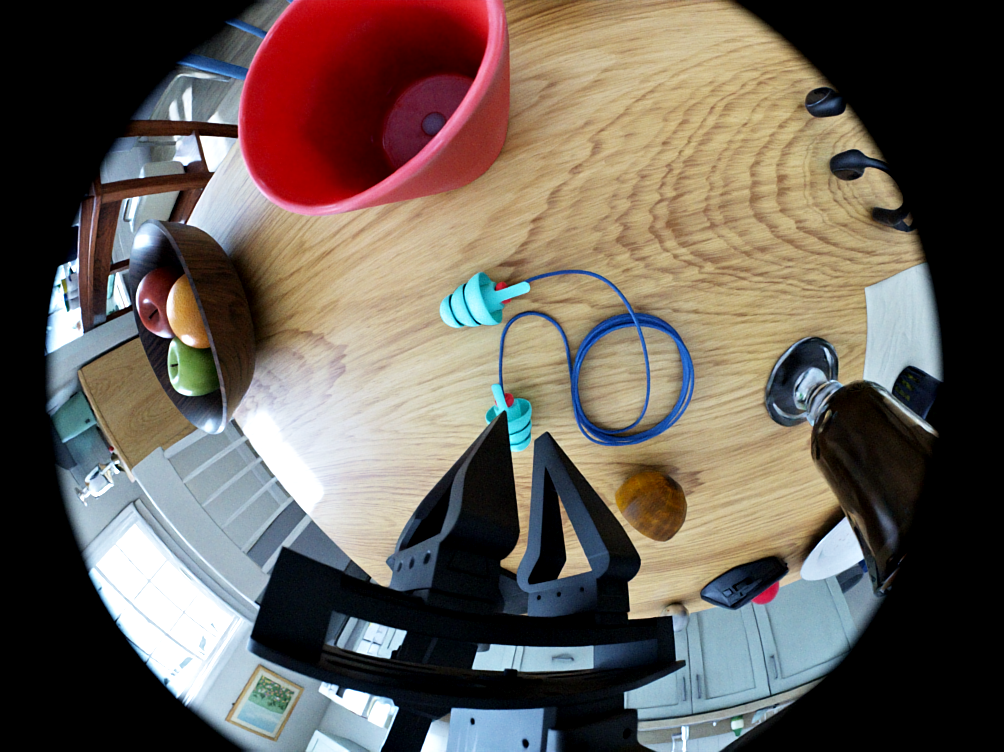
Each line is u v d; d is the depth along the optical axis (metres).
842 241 0.103
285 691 1.166
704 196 0.125
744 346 0.156
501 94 0.071
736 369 0.163
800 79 0.065
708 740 0.586
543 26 0.097
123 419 0.585
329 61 0.078
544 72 0.113
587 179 0.138
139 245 0.144
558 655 1.069
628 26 0.086
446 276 0.181
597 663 0.097
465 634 0.060
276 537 1.006
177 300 0.153
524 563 0.123
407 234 0.174
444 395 0.223
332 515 0.363
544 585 0.107
